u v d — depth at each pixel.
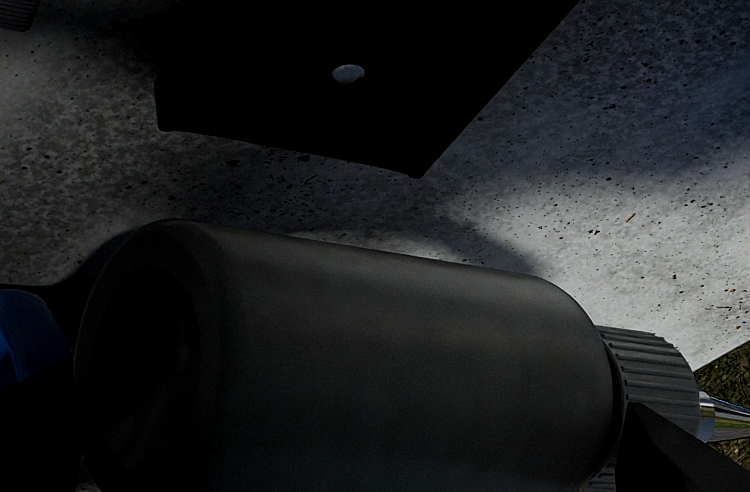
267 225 0.519
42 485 0.189
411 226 0.537
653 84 0.509
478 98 0.465
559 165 0.530
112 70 0.449
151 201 0.496
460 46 0.445
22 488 0.181
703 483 0.192
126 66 0.449
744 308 0.624
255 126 0.454
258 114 0.450
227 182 0.498
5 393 0.190
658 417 0.216
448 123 0.472
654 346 0.234
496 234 0.551
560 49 0.487
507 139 0.514
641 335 0.235
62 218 0.492
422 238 0.543
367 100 0.455
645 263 0.585
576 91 0.504
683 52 0.501
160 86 0.452
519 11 0.439
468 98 0.465
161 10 0.436
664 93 0.514
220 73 0.434
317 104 0.452
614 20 0.482
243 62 0.432
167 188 0.493
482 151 0.515
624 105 0.514
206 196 0.500
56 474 0.194
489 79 0.460
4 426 0.179
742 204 0.571
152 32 0.442
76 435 0.205
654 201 0.557
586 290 0.590
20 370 0.450
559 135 0.518
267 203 0.510
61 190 0.482
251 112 0.449
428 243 0.546
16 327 0.457
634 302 0.603
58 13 0.428
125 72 0.451
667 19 0.488
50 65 0.441
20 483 0.180
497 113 0.503
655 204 0.559
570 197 0.545
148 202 0.496
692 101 0.520
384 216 0.529
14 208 0.483
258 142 0.462
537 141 0.518
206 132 0.453
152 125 0.470
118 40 0.441
